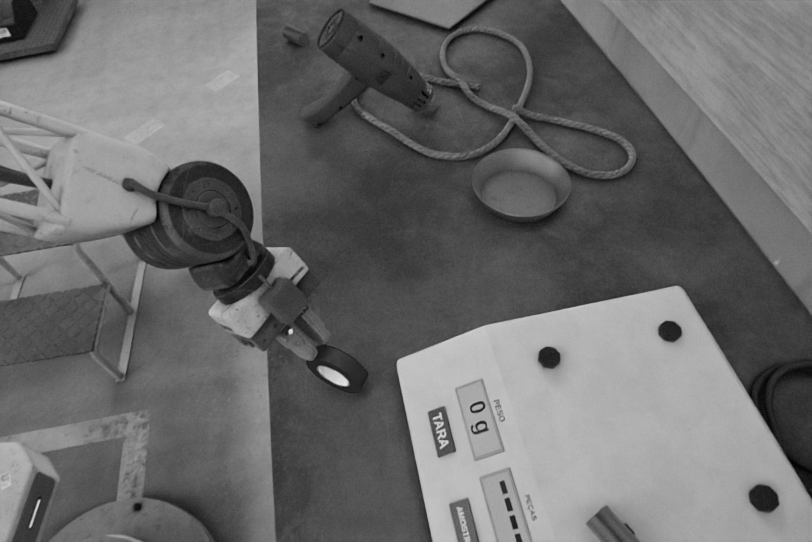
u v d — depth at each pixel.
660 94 0.885
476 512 0.487
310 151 0.897
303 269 0.535
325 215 0.803
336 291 0.715
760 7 0.610
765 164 0.654
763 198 0.701
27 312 1.587
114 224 0.393
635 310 0.584
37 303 1.606
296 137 0.922
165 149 2.349
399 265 0.736
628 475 0.478
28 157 2.379
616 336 0.566
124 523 1.341
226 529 1.366
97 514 1.358
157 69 2.773
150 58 2.848
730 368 0.536
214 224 0.449
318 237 0.776
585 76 0.989
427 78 0.996
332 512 0.543
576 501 0.467
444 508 0.501
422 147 0.870
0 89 2.763
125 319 1.794
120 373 1.632
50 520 1.397
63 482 1.460
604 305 0.591
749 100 0.659
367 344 0.662
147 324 1.776
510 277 0.713
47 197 0.364
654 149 0.854
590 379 0.538
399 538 0.524
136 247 0.468
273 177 0.862
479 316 0.678
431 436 0.543
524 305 0.685
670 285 0.691
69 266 1.956
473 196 0.810
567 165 0.829
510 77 0.998
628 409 0.516
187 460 1.484
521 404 0.526
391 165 0.864
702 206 0.773
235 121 2.445
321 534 0.530
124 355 1.702
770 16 0.599
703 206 0.773
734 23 0.656
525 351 0.561
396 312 0.689
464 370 0.566
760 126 0.649
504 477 0.492
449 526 0.490
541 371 0.546
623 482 0.474
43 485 0.810
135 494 1.432
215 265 0.469
